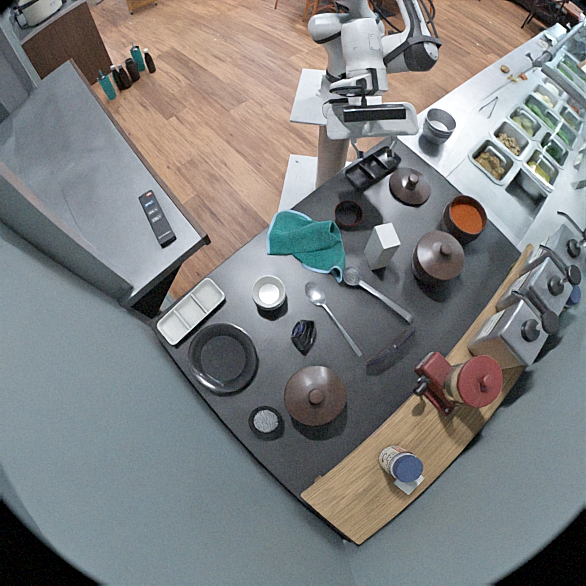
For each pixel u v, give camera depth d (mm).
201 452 502
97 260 600
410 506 582
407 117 660
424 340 779
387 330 791
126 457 296
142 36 2745
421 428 616
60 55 1962
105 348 483
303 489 650
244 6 2879
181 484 349
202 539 267
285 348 778
